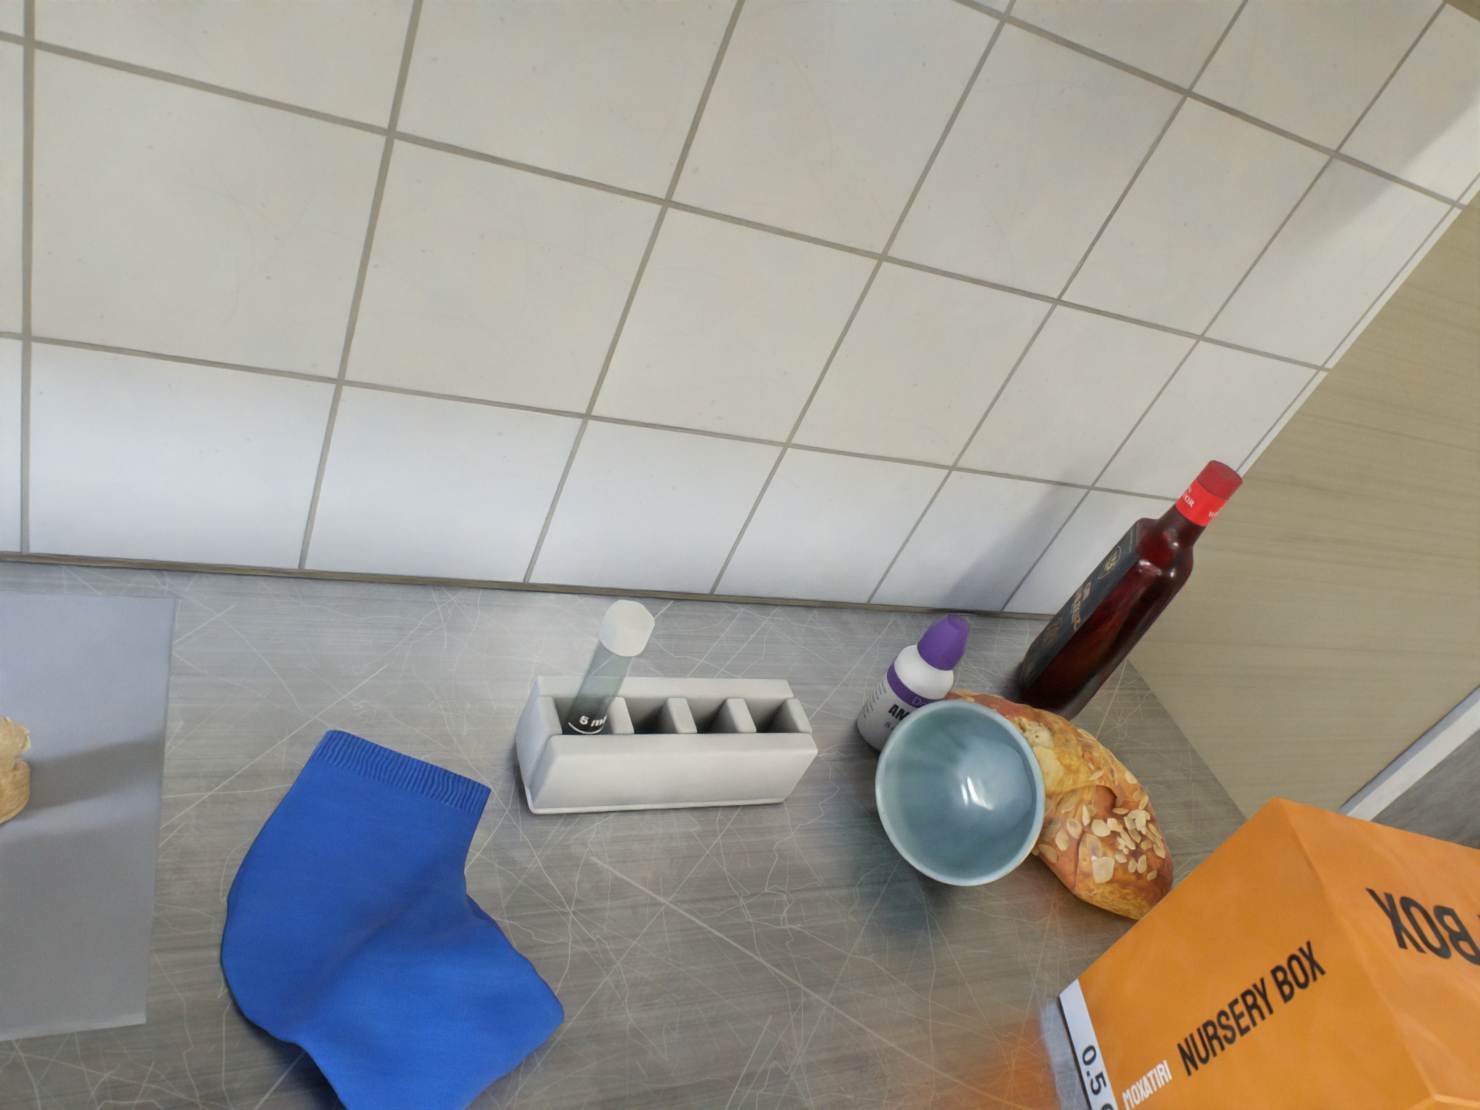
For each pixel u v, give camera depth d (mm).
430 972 358
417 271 418
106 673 418
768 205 447
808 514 583
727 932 442
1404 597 888
